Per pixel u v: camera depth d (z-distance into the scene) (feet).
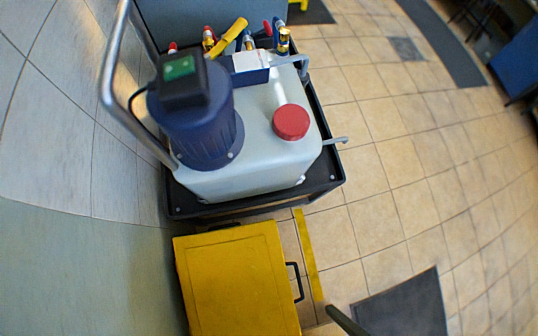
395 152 4.077
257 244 2.038
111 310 1.013
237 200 2.287
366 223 3.602
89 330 0.777
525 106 4.756
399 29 5.487
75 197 0.999
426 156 4.049
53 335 0.560
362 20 5.521
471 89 4.800
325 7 5.652
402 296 3.097
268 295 1.865
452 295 3.013
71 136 1.051
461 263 3.230
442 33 5.617
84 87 1.222
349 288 3.214
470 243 3.358
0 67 0.560
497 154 4.080
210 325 1.750
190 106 0.857
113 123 1.586
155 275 1.742
